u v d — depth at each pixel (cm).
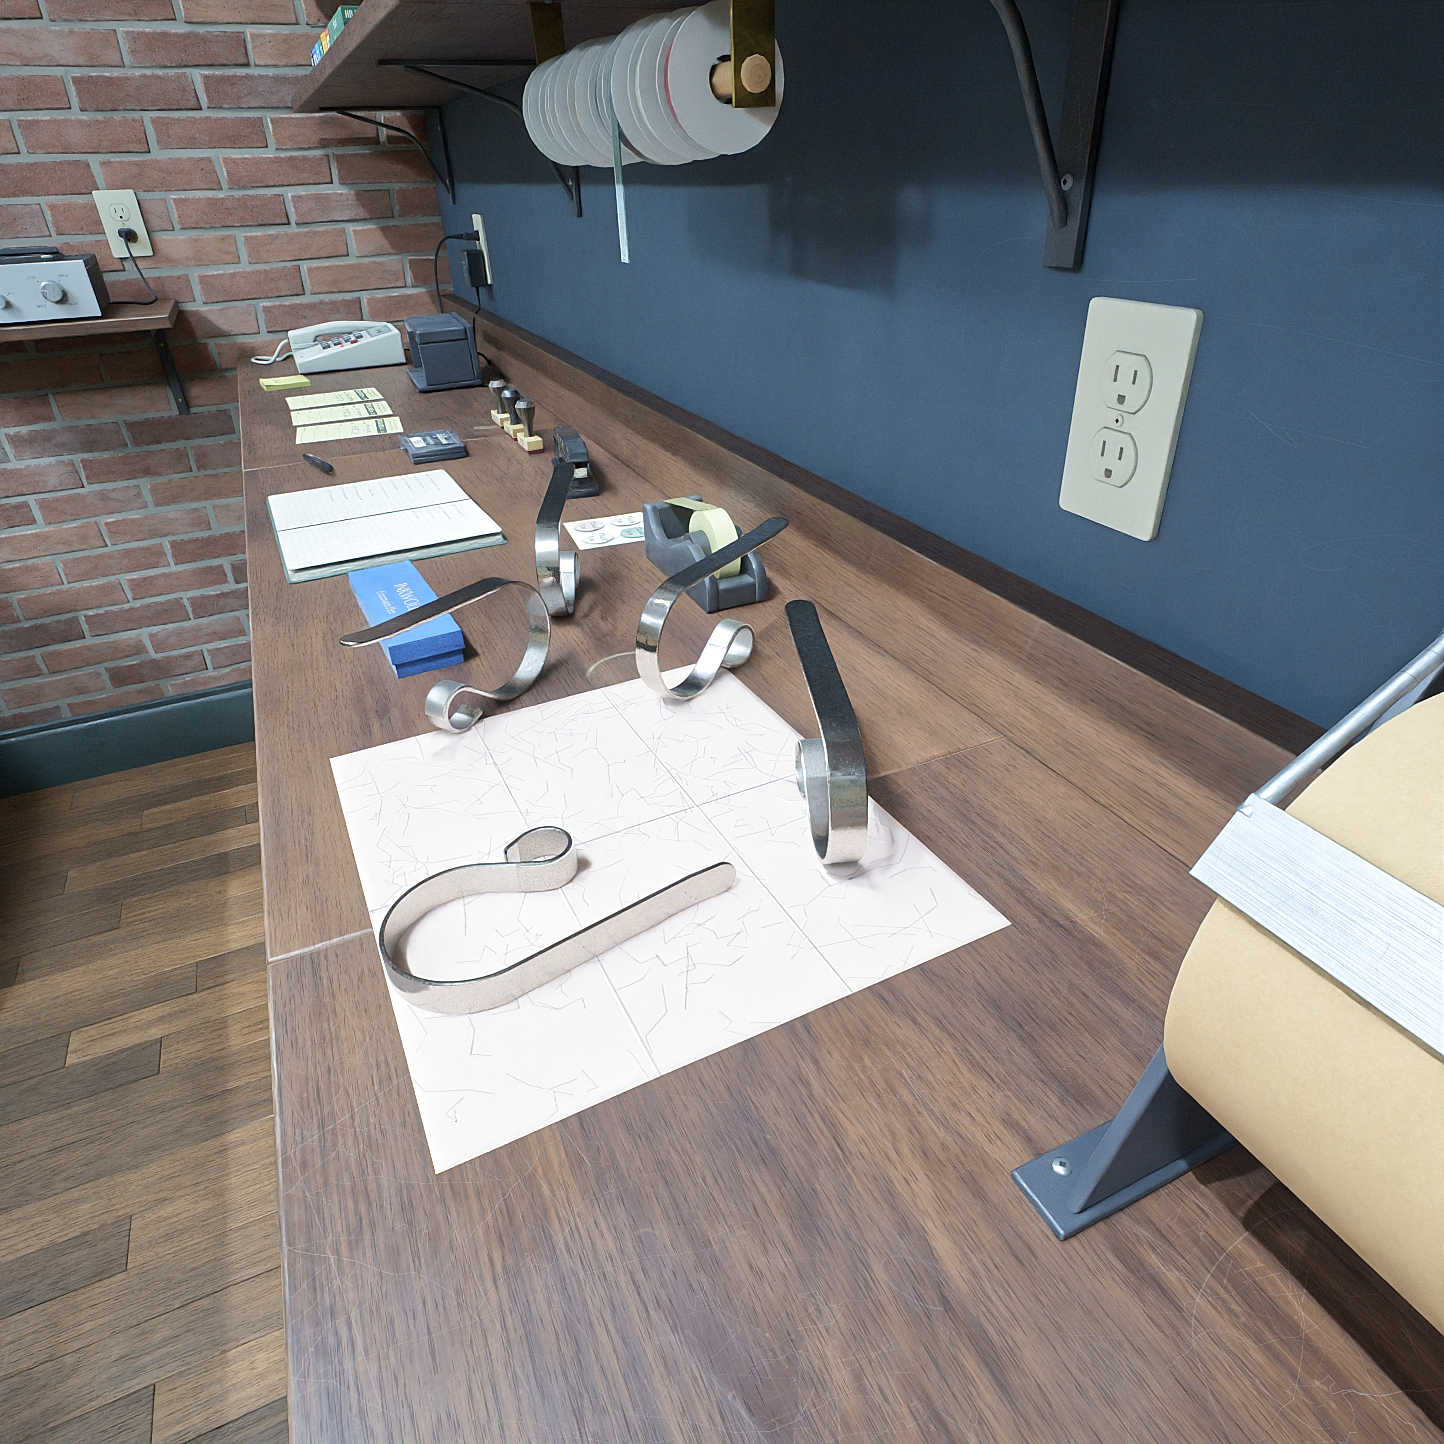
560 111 64.3
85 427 194.7
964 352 60.2
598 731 62.5
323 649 74.8
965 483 63.3
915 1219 33.2
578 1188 34.6
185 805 214.1
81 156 175.5
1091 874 48.6
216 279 192.6
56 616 208.4
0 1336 116.2
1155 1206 33.3
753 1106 37.3
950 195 57.9
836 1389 28.7
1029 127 51.0
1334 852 22.0
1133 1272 31.4
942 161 57.8
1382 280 36.9
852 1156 35.3
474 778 58.1
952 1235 32.6
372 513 102.2
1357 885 21.5
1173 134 43.4
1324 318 39.2
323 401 157.7
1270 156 39.6
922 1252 32.2
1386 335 37.2
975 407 60.5
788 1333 30.1
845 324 71.8
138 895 187.5
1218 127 41.4
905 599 67.0
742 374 89.9
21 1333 116.4
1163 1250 32.0
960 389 61.5
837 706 47.3
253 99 182.0
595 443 127.7
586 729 62.8
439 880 47.4
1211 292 43.6
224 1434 106.3
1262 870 23.1
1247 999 23.3
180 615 218.9
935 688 66.1
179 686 225.9
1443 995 19.6
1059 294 51.9
